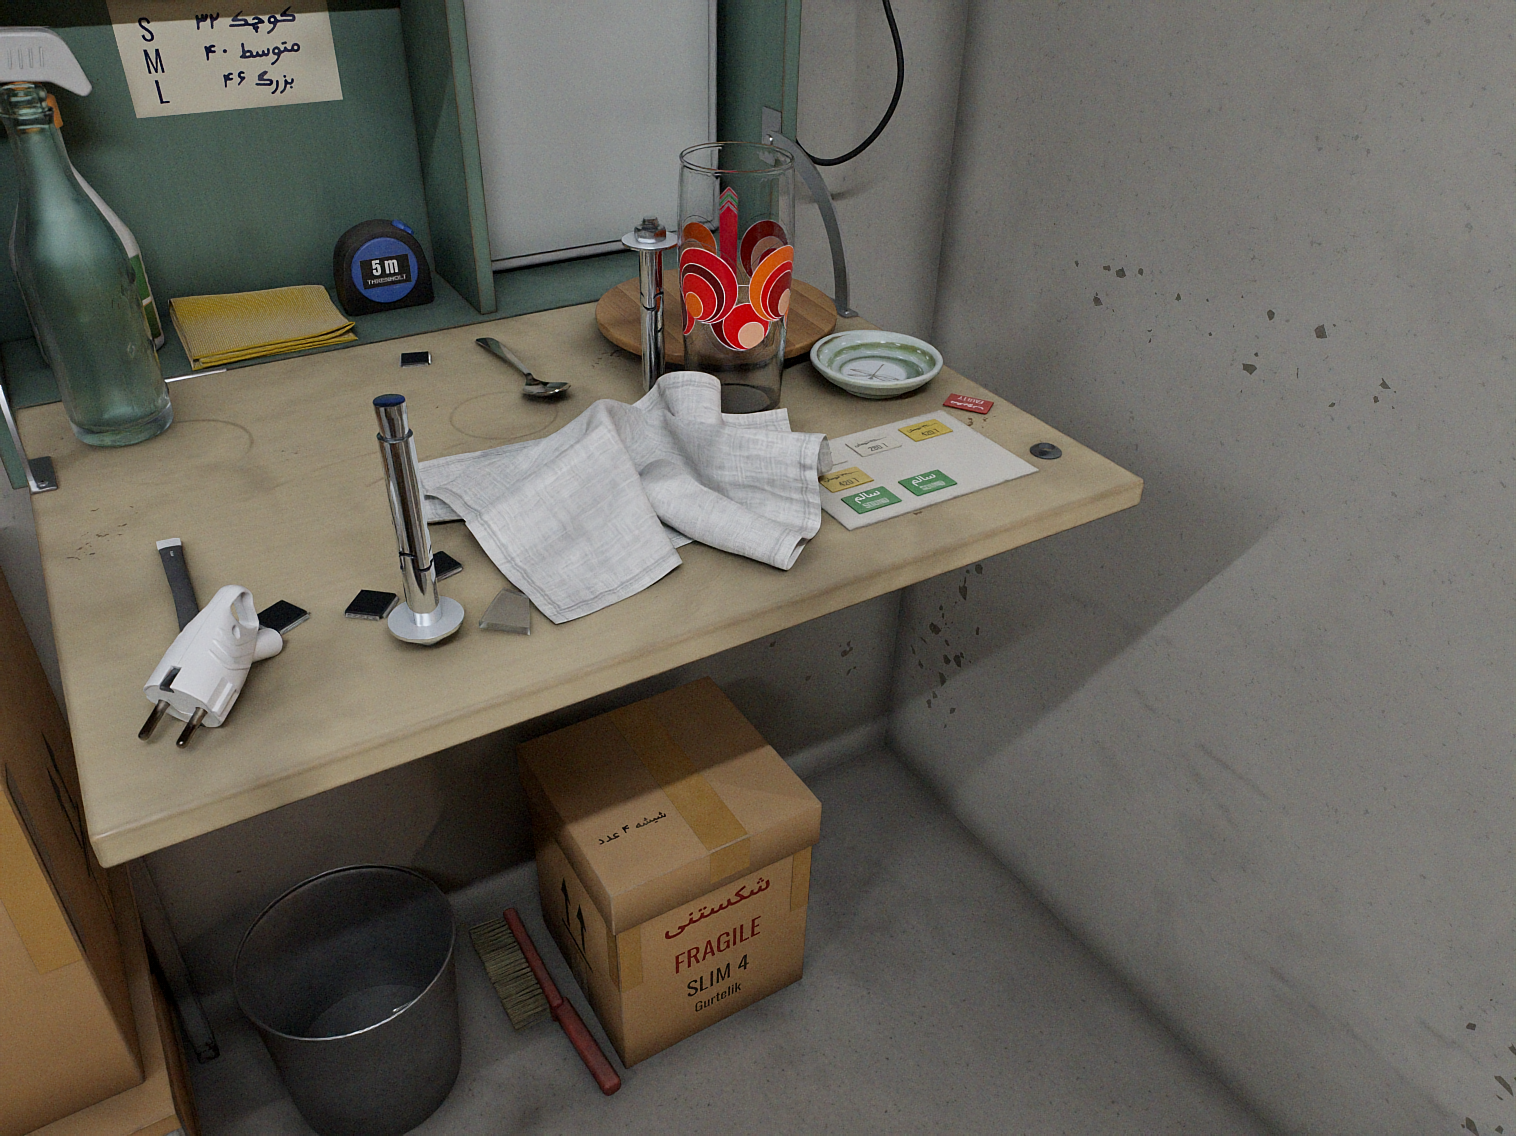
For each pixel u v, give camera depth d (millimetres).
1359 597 993
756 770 1287
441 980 1172
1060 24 1099
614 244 1061
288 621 588
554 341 902
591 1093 1287
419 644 581
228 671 514
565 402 813
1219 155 991
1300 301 964
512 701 552
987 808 1576
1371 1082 1130
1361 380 937
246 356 856
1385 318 905
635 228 732
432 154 936
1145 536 1187
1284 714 1097
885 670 1682
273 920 1223
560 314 948
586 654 578
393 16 906
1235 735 1157
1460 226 838
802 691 1606
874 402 826
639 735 1330
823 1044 1345
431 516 676
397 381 835
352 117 926
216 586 618
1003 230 1241
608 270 1038
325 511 684
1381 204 883
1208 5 961
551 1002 1343
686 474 661
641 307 760
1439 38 815
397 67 926
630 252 1079
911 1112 1278
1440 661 945
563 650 580
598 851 1184
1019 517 698
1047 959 1451
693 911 1229
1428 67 827
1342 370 948
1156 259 1079
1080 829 1413
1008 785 1518
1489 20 785
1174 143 1027
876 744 1763
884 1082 1307
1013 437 786
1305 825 1112
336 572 632
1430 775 982
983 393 843
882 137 1219
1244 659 1120
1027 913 1511
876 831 1624
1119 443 1182
